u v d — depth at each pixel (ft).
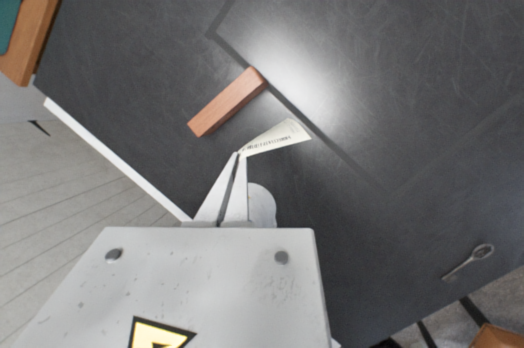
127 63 1.825
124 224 4.220
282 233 0.344
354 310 2.150
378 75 1.542
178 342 0.233
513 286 4.501
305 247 0.322
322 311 0.253
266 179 1.912
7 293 2.610
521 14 1.323
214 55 1.690
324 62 1.576
